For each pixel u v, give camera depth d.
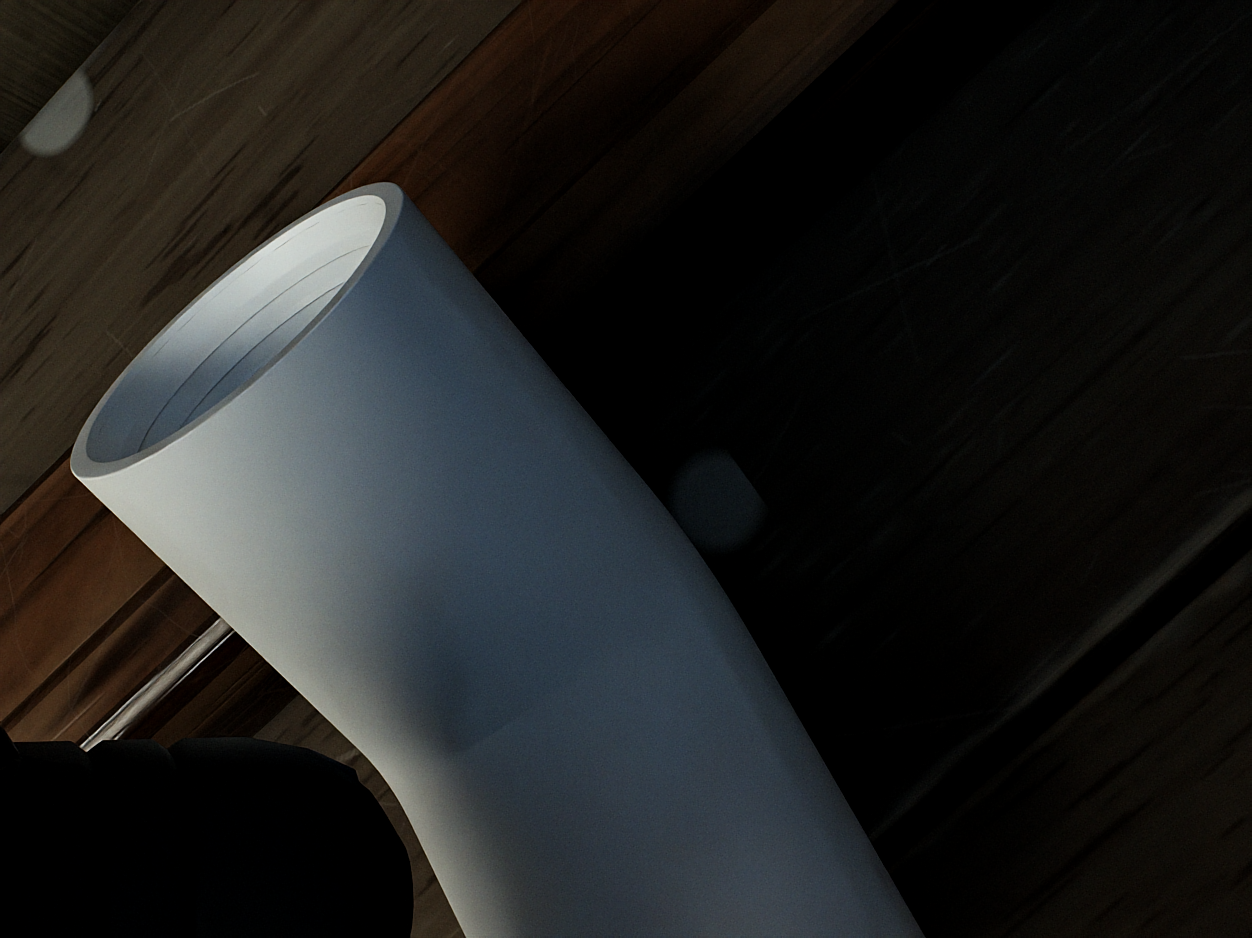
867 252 0.190
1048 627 0.175
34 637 0.213
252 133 0.227
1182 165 0.179
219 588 0.146
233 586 0.145
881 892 0.153
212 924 0.092
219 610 0.151
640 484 0.162
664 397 0.197
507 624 0.147
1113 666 0.175
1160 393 0.175
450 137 0.203
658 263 0.179
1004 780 0.174
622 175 0.178
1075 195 0.182
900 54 0.175
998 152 0.187
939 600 0.180
